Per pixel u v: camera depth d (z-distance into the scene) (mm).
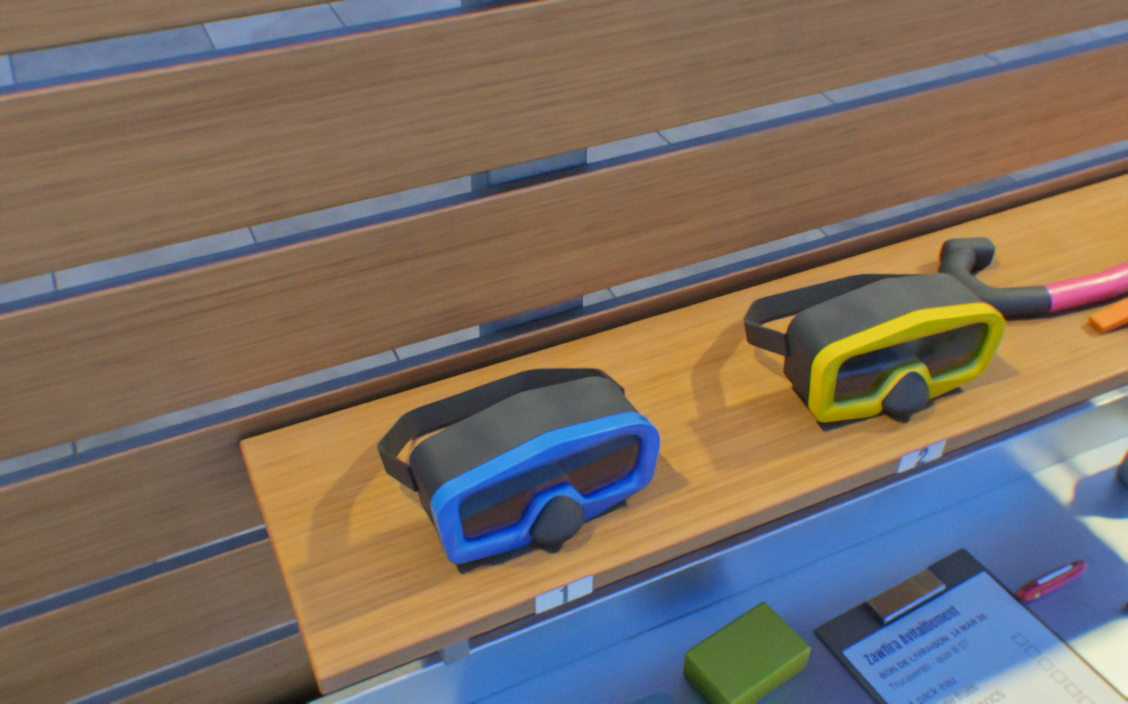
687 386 810
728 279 897
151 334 685
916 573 1174
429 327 784
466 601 659
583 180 763
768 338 786
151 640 859
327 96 637
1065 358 839
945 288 774
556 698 1072
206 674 915
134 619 836
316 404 782
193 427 752
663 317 874
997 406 796
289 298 714
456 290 774
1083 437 1311
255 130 631
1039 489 1291
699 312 879
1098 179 1046
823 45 784
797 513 1142
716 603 1160
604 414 671
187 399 729
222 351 717
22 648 803
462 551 660
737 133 807
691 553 1100
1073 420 1270
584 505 695
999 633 1129
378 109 657
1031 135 957
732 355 838
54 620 800
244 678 941
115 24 561
